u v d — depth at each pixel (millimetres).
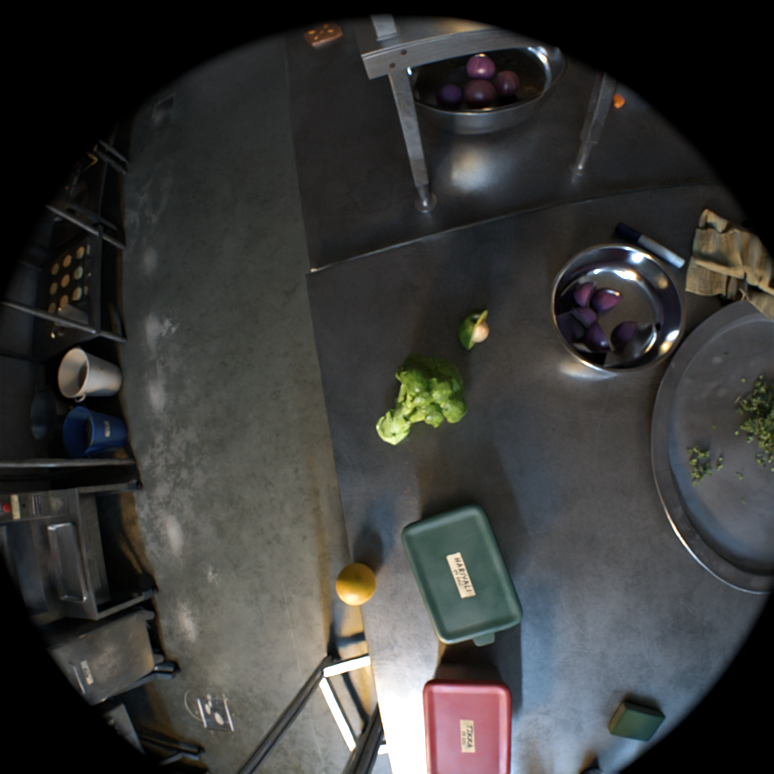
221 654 1712
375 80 791
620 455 597
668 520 572
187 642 1759
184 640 1763
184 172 1979
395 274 702
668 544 570
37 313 1427
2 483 1601
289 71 850
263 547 1697
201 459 1800
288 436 1706
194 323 1867
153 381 1901
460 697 544
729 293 555
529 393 636
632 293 600
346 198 780
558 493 615
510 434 638
